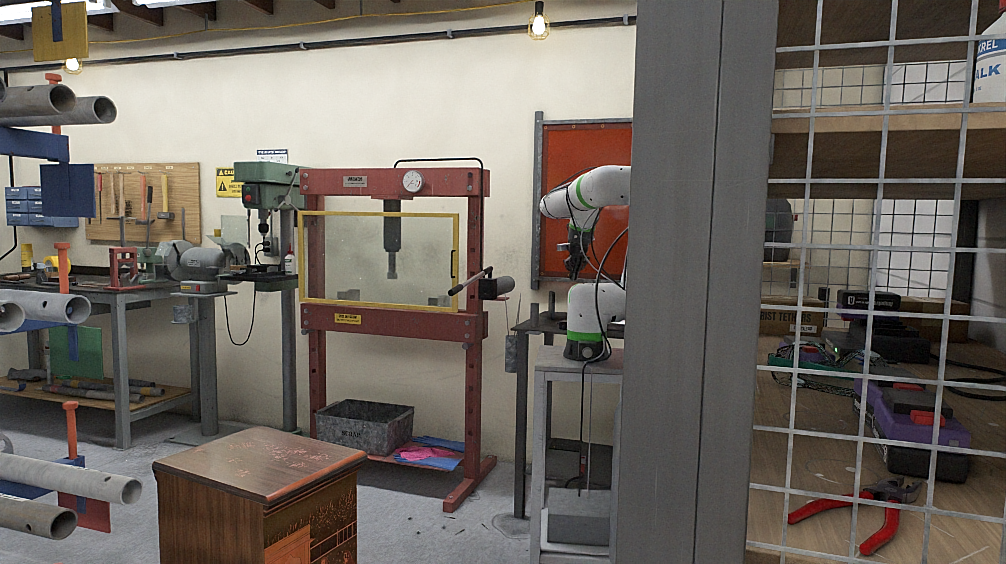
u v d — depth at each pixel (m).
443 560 2.400
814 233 2.818
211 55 3.767
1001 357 1.400
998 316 1.499
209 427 3.652
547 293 3.237
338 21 3.478
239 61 3.708
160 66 3.896
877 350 1.334
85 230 4.191
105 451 3.427
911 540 0.574
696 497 0.519
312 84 3.565
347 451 1.861
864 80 2.703
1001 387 0.456
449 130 3.328
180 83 3.859
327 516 1.771
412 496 2.947
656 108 0.500
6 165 4.400
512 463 3.369
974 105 0.471
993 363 1.336
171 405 3.754
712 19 0.481
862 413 0.489
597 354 2.084
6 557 2.363
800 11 1.278
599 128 3.029
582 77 3.082
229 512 1.626
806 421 0.916
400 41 3.371
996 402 1.036
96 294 3.418
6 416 3.976
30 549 2.422
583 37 3.063
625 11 2.990
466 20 3.244
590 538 2.106
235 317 3.886
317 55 3.539
